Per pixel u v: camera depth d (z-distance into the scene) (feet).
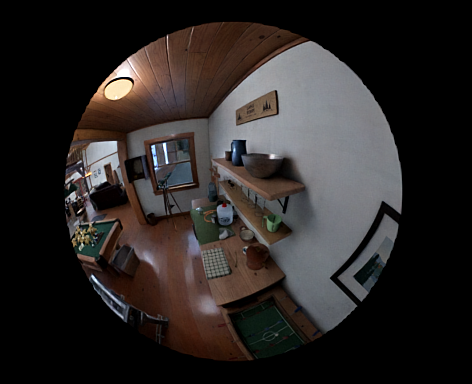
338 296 0.708
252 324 1.346
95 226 3.485
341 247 0.995
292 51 0.653
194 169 8.844
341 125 0.792
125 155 5.708
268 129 2.194
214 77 2.268
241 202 3.168
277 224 1.920
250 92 2.319
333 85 0.571
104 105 1.047
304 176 1.636
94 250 1.974
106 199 9.363
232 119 3.770
